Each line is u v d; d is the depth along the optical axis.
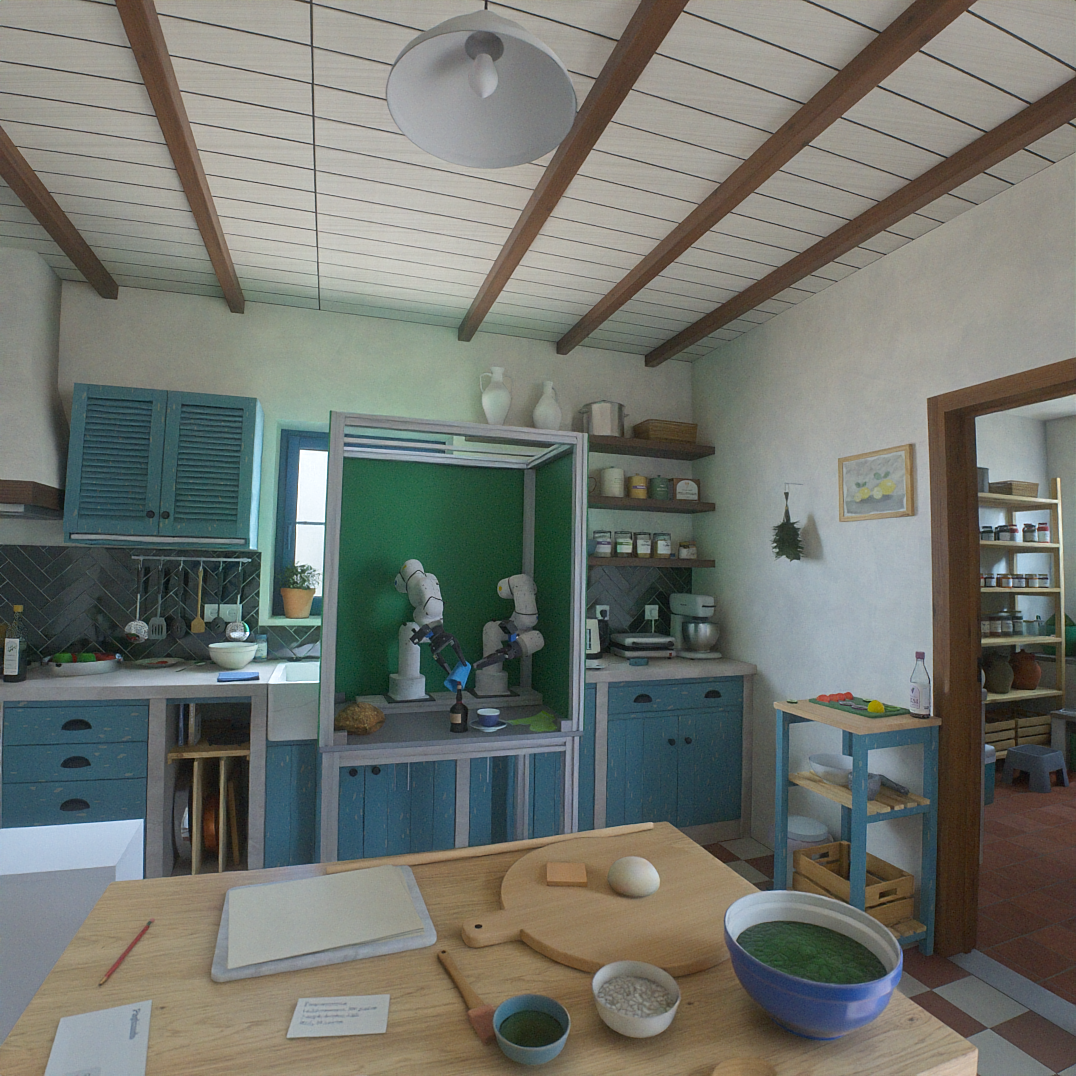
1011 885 2.530
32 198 1.983
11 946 1.249
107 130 1.762
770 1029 0.774
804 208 2.141
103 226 2.299
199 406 2.800
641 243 2.424
